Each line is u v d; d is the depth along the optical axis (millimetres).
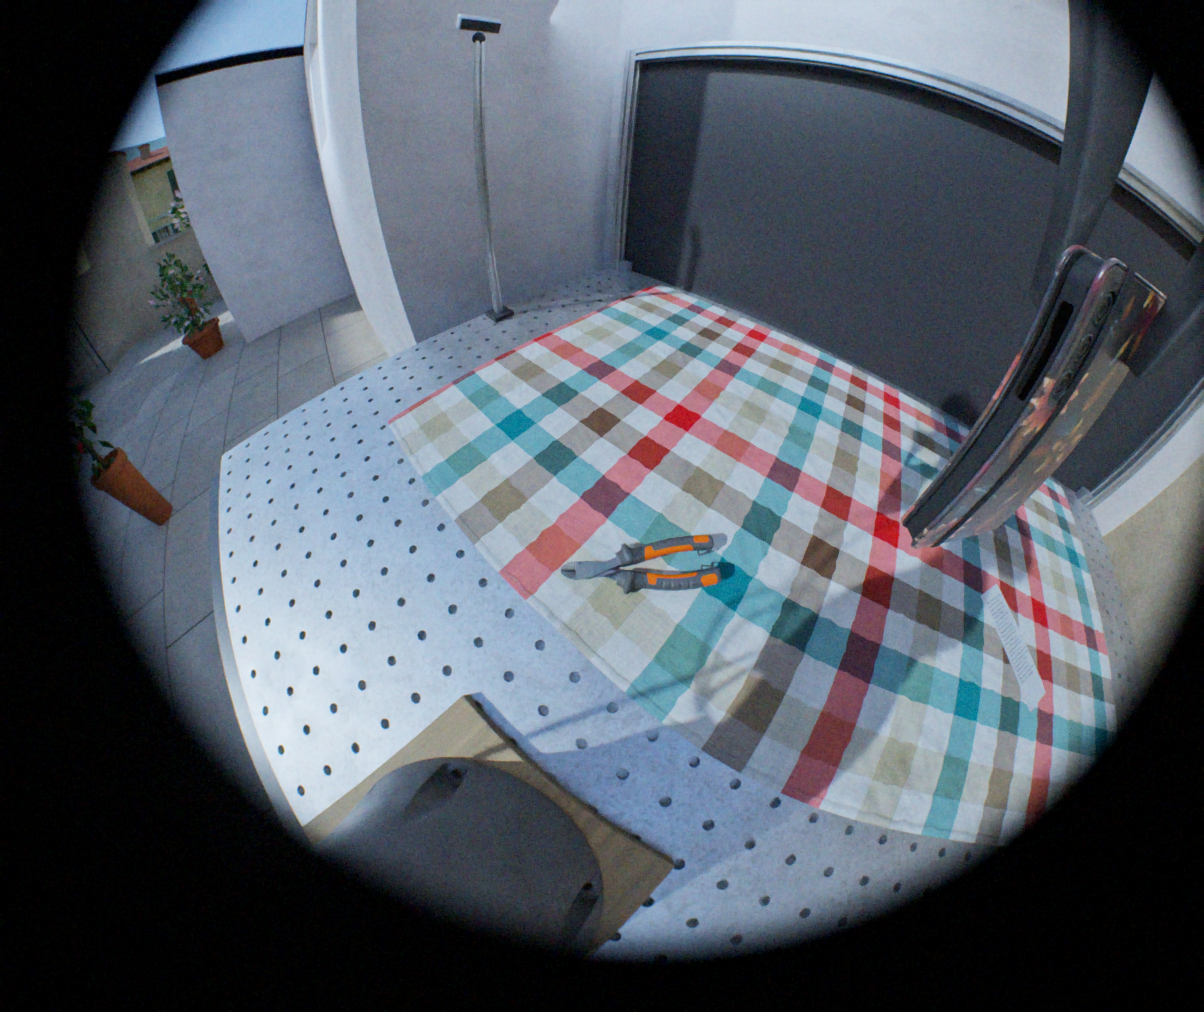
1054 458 74
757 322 898
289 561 223
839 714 196
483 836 62
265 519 246
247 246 1448
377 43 287
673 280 1028
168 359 1236
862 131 496
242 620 136
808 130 565
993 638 220
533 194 824
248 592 164
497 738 160
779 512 414
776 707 212
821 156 582
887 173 512
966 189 416
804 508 421
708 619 294
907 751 142
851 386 691
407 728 145
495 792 106
